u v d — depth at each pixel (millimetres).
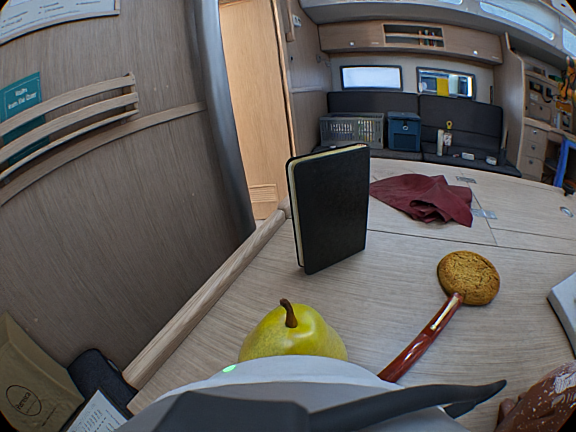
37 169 298
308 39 1510
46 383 174
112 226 530
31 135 240
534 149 1026
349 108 1950
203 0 519
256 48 1180
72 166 396
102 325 480
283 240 341
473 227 295
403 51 1614
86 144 417
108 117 464
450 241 280
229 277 270
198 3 524
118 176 532
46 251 339
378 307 216
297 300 242
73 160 396
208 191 880
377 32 1461
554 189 338
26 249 282
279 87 1303
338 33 1605
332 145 1749
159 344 179
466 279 201
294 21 1214
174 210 739
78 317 409
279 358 71
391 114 1501
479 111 1393
